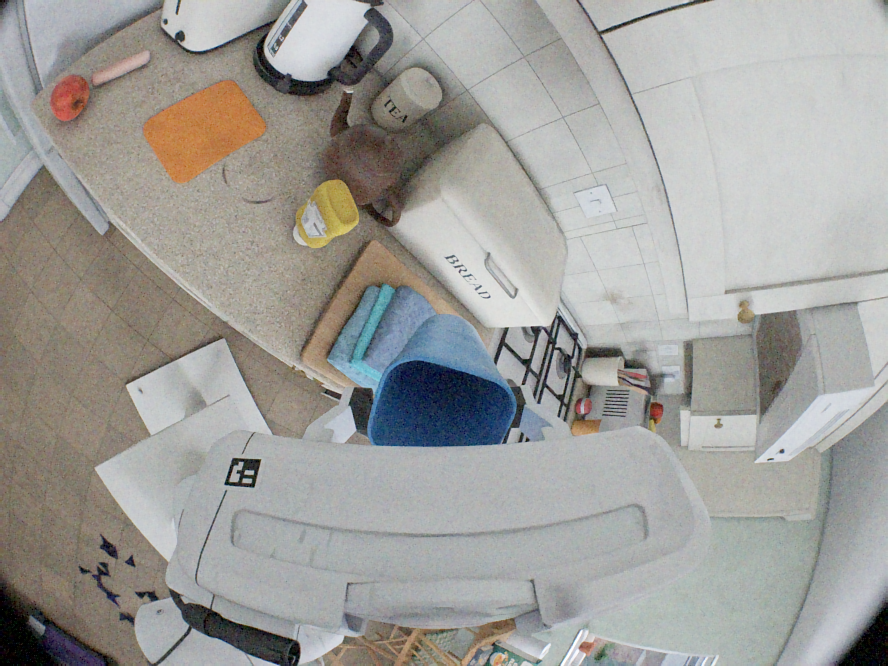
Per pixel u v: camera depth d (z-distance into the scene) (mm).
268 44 352
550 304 638
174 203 312
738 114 183
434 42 491
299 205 459
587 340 1217
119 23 166
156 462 328
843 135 96
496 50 469
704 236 318
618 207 664
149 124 265
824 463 617
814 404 226
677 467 86
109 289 692
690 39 151
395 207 477
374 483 94
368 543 74
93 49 139
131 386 718
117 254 720
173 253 313
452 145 576
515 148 654
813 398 227
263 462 95
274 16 372
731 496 789
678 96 205
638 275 811
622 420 1056
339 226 360
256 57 369
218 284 361
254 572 55
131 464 290
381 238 572
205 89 325
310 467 97
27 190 332
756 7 80
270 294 417
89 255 622
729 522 912
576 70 444
